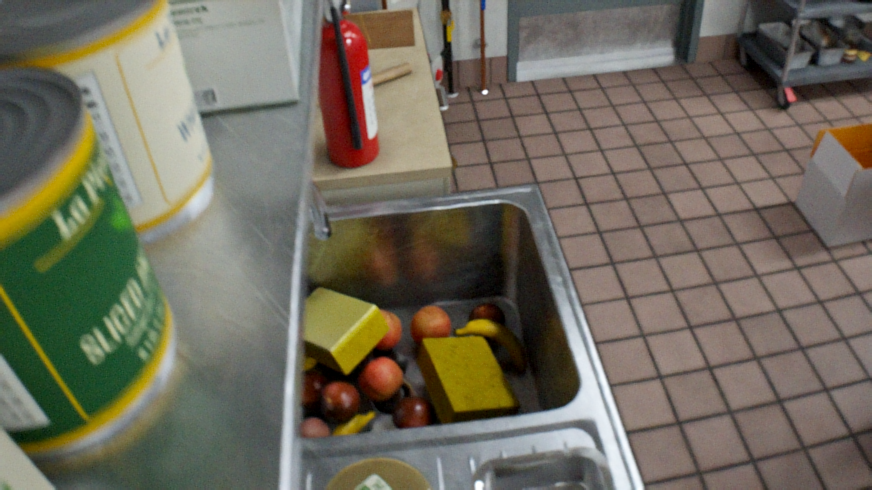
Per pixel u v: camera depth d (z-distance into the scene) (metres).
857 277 2.082
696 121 2.932
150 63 0.464
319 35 0.822
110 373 0.352
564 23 3.298
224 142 0.610
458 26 3.153
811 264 2.162
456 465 0.861
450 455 0.875
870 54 2.992
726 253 2.255
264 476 0.338
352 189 1.398
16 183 0.291
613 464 0.832
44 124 0.333
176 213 0.518
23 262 0.292
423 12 3.104
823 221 2.237
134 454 0.351
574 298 1.083
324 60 1.263
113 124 0.452
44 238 0.299
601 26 3.322
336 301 1.306
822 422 1.664
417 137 1.476
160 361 0.395
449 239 1.346
